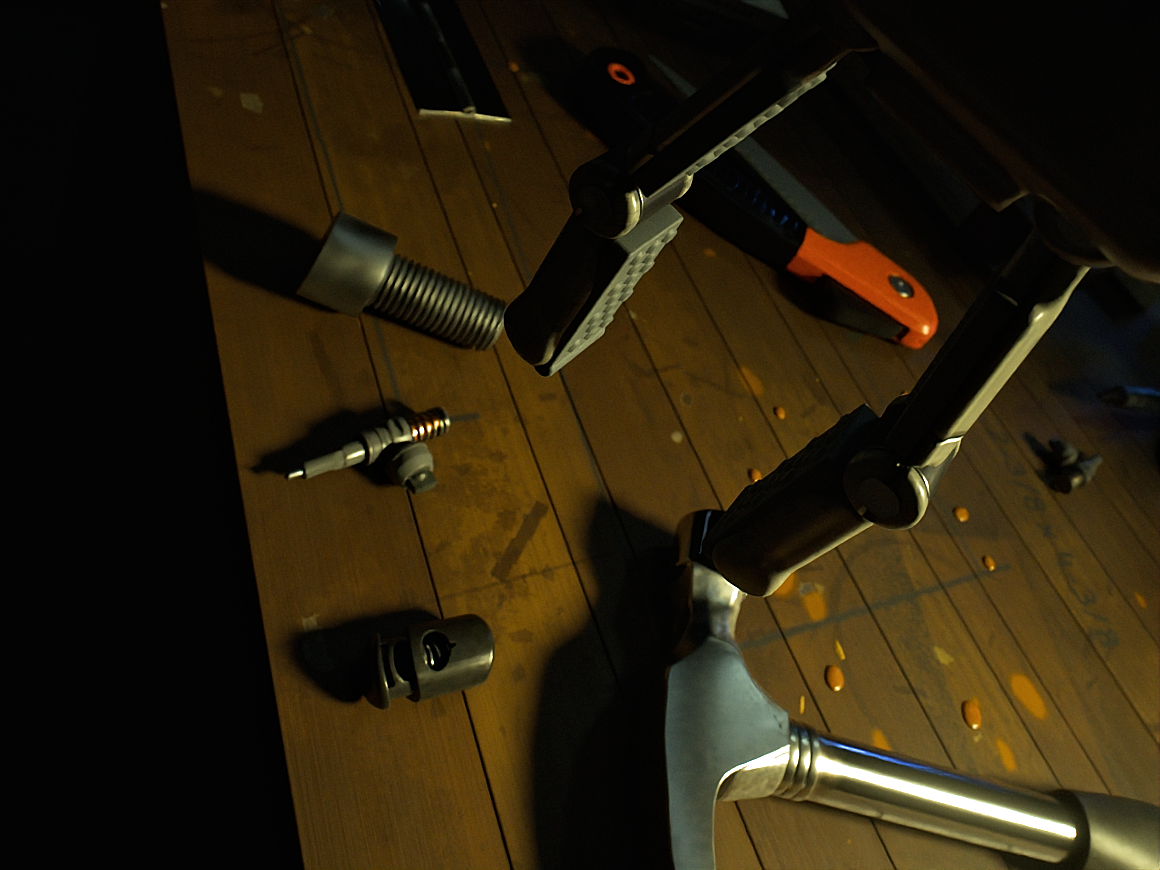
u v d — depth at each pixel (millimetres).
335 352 300
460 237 367
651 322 389
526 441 313
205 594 272
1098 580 418
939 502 400
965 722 323
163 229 344
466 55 458
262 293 302
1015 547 405
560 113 466
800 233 461
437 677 234
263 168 340
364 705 231
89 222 921
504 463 303
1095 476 479
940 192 636
